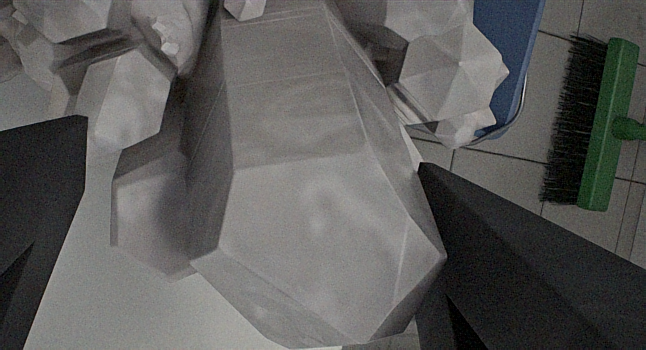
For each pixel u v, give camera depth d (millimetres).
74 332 215
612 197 1554
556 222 1501
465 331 88
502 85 1096
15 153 80
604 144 1364
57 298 211
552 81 1439
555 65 1436
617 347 58
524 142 1435
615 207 1563
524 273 73
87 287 214
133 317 221
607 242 1570
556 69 1439
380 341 1229
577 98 1421
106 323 218
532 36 1074
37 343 211
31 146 83
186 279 226
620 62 1350
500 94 1096
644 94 1547
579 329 63
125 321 221
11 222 78
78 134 96
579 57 1436
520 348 72
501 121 1084
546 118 1448
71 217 101
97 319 217
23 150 82
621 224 1582
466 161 1388
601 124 1367
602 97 1369
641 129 1329
